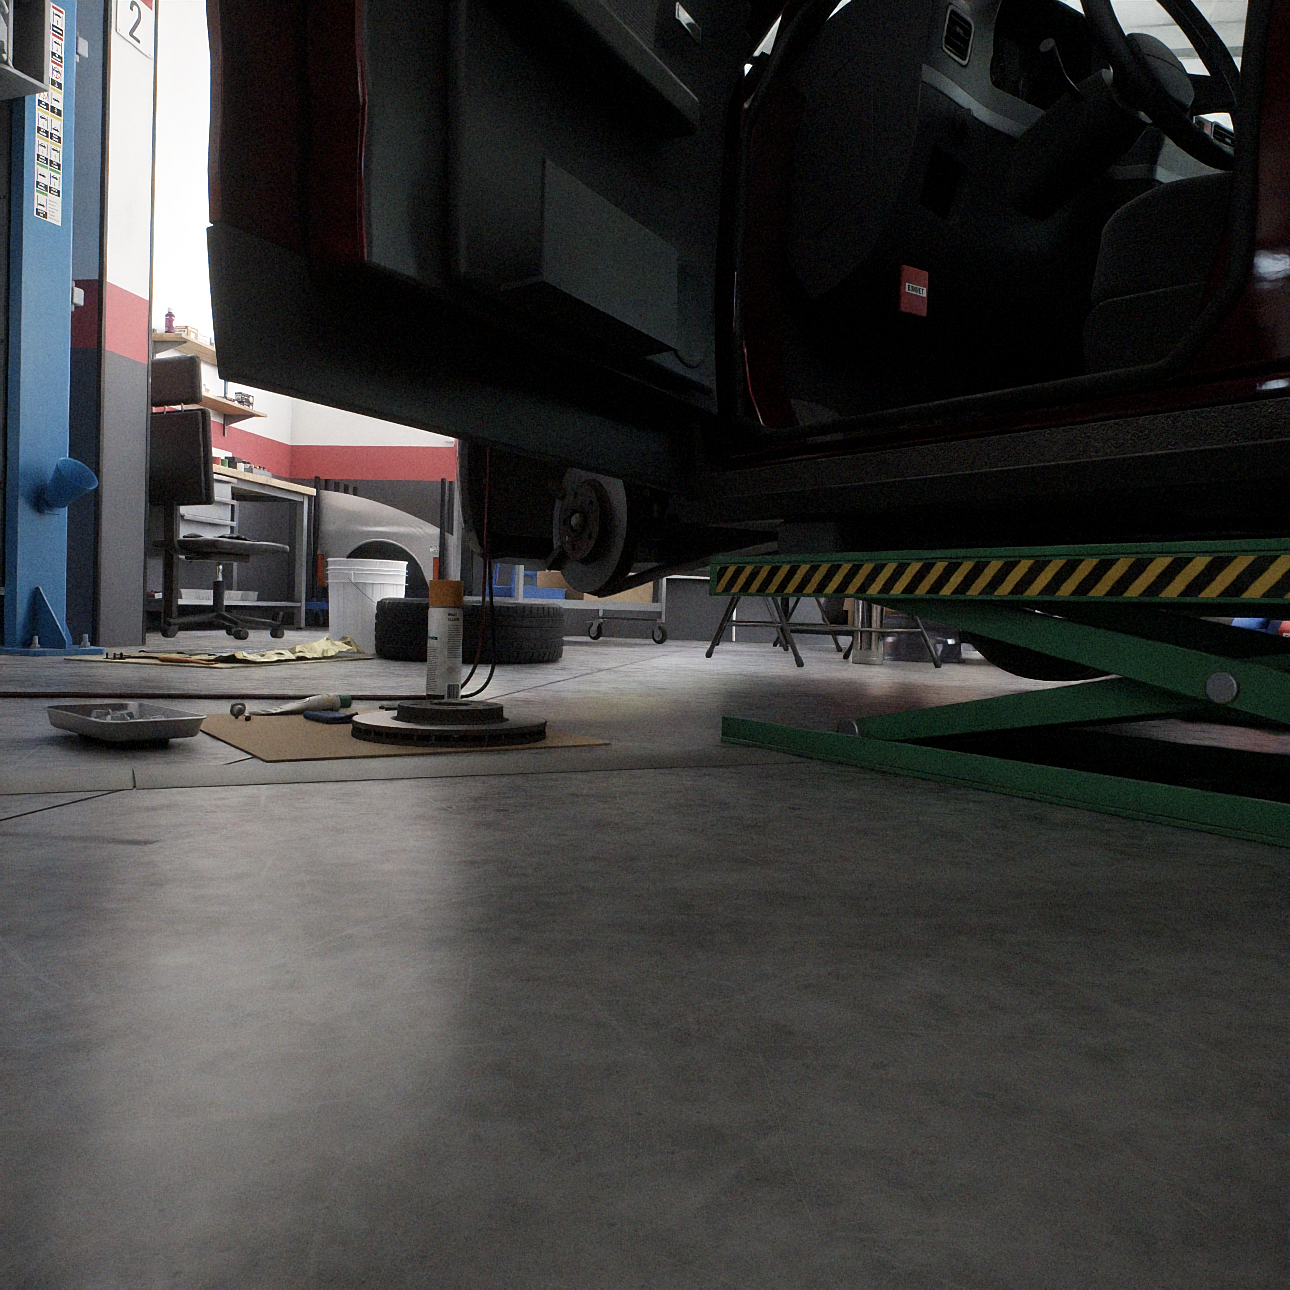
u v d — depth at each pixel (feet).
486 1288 1.068
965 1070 1.622
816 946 2.204
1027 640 4.237
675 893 2.579
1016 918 2.462
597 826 3.337
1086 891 2.732
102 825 3.115
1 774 3.831
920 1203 1.249
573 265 3.793
